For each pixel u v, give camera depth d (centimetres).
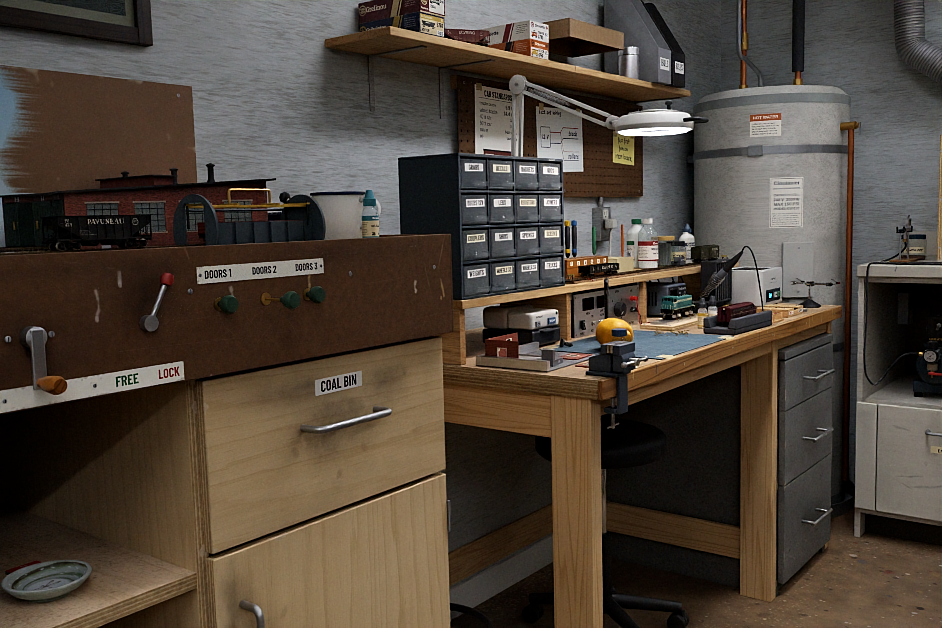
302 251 119.3
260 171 191.5
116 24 162.4
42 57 154.2
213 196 136.2
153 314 101.1
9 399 90.0
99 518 125.5
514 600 259.5
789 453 254.7
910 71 333.0
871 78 341.4
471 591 254.1
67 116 157.0
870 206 345.9
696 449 267.6
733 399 259.1
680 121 199.2
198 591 112.8
